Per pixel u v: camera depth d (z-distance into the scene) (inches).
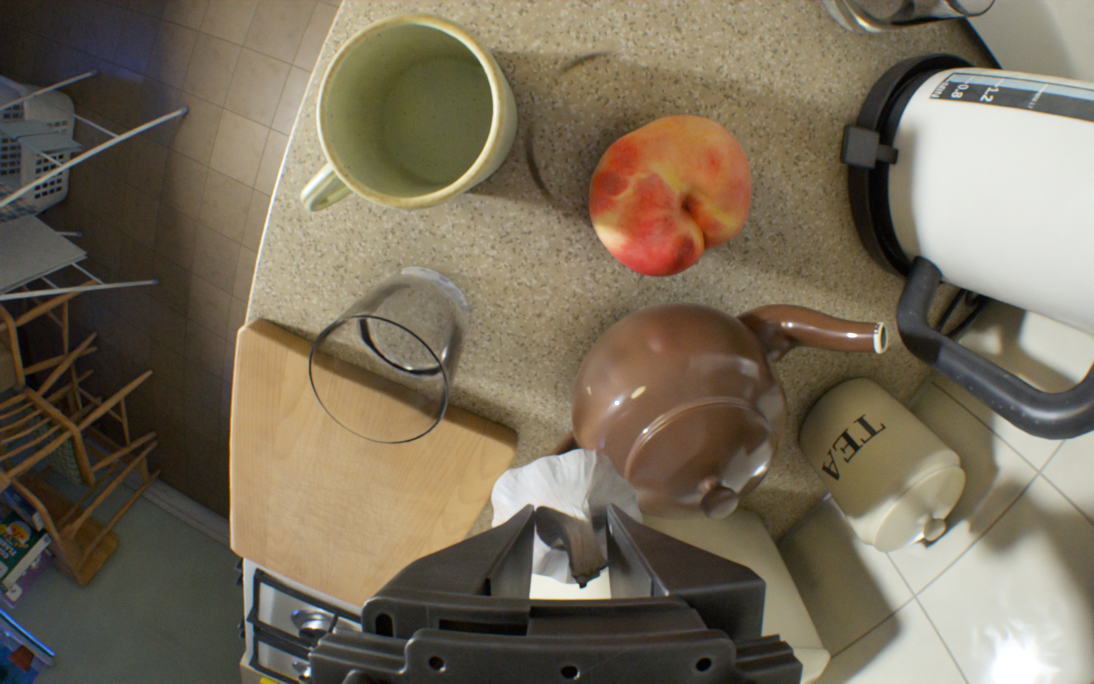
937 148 7.03
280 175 10.26
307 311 11.97
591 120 9.81
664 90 9.44
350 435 12.85
